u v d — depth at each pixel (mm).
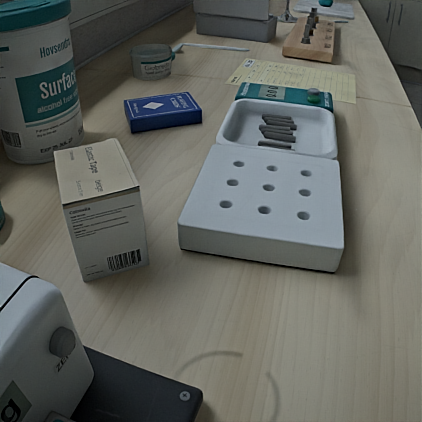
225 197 335
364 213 369
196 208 322
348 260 319
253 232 300
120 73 669
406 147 477
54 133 417
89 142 470
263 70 685
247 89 530
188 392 211
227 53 767
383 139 492
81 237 269
